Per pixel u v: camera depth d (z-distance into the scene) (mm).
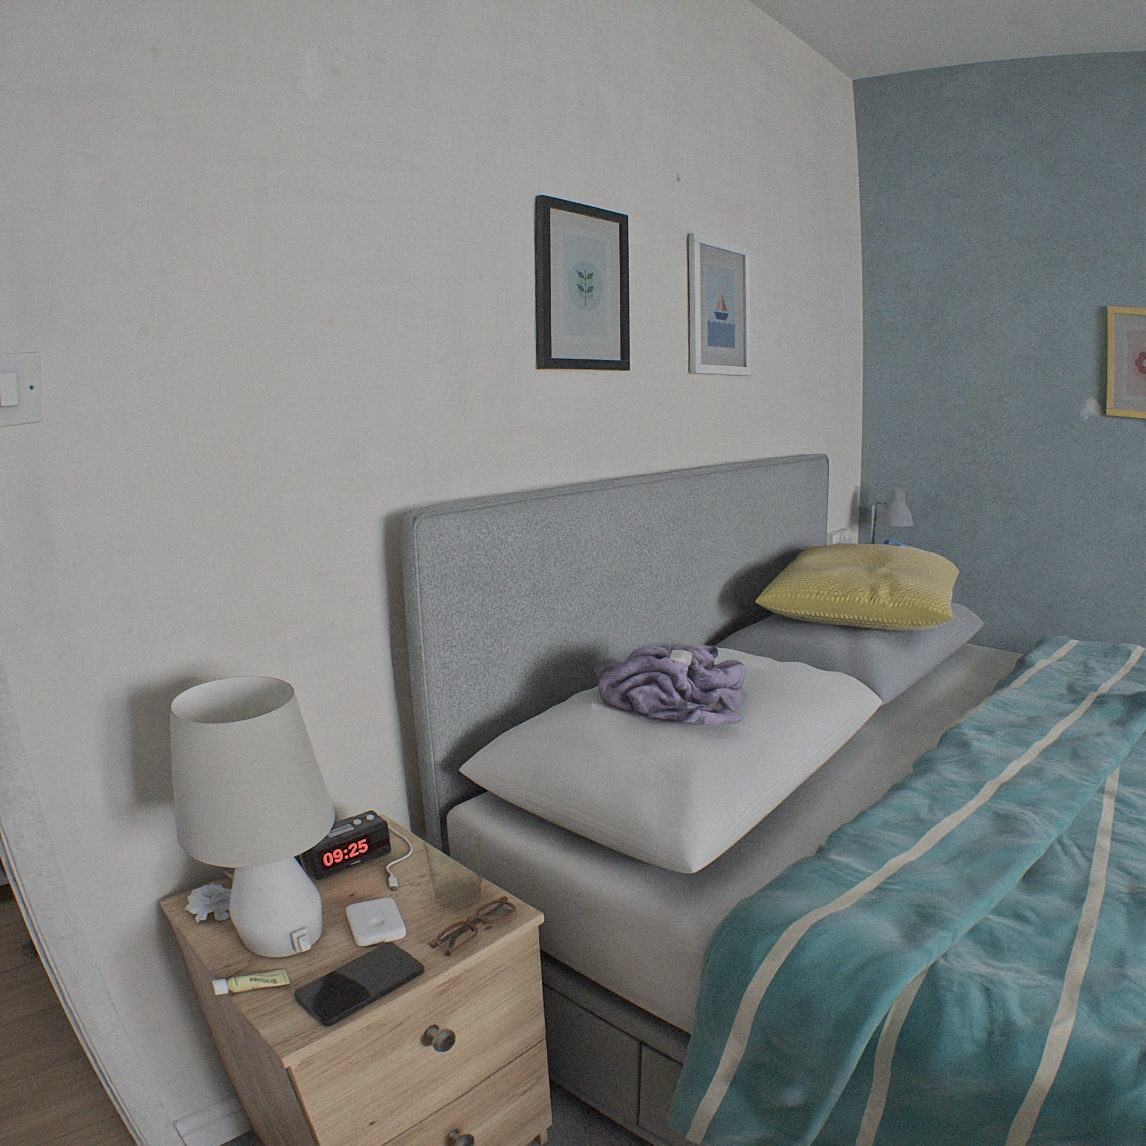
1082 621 2064
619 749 1066
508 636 1271
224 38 827
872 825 991
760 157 1831
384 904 940
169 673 933
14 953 1360
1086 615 2053
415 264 1139
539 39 1237
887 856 912
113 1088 861
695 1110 827
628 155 1461
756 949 774
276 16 872
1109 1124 493
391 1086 790
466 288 1220
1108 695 1313
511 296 1294
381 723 1211
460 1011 867
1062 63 1744
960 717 1327
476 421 1278
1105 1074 525
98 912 862
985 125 1966
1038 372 2040
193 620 953
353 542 1133
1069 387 1984
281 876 839
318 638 1106
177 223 849
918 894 823
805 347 2109
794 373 2075
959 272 2143
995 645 2271
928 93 2058
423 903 971
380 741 1213
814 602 1589
